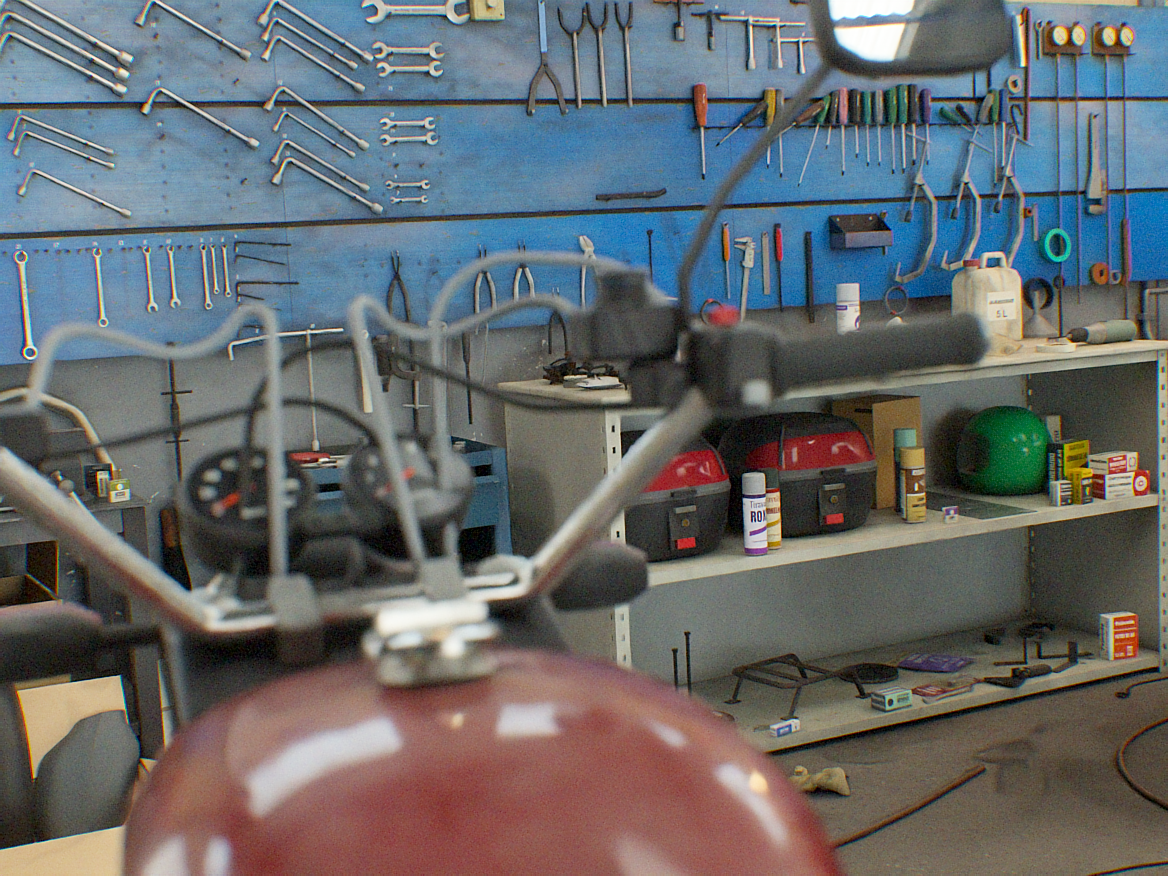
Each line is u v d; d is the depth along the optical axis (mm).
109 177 3874
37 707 3399
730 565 3977
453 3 4215
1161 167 5402
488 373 4423
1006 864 3334
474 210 4304
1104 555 4869
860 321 4968
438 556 1048
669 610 4580
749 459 4220
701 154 4582
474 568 1027
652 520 3943
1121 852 3365
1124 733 4138
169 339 3971
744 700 4428
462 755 704
